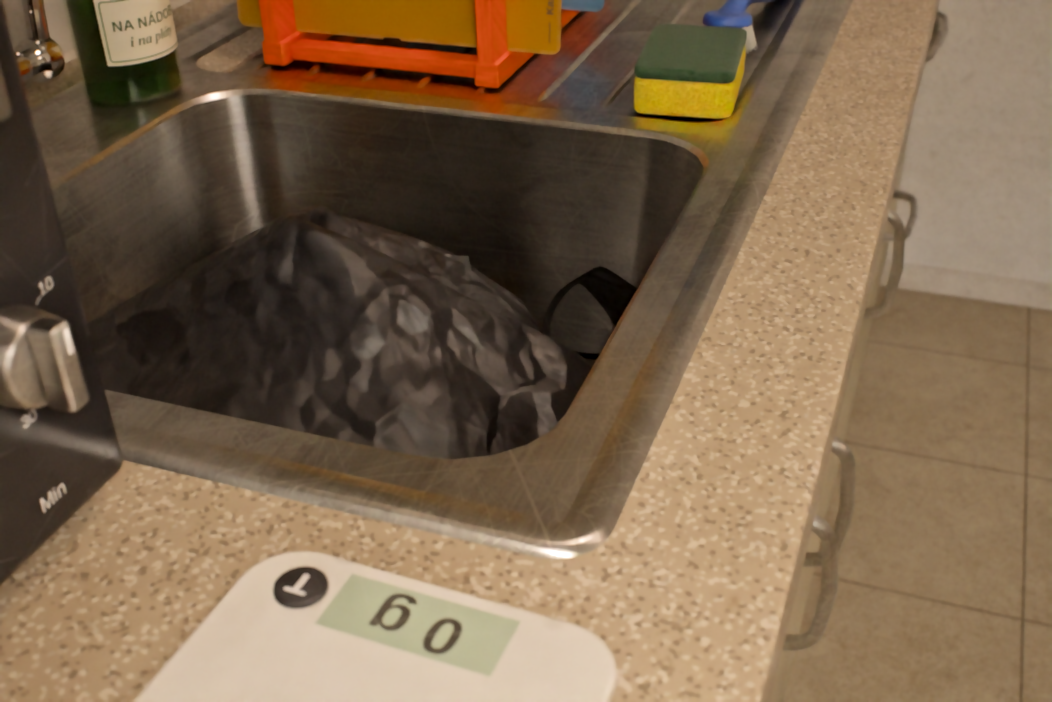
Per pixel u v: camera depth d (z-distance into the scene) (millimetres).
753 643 379
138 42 776
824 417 481
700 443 469
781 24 929
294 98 814
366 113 799
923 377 2100
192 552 423
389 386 599
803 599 1357
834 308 554
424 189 810
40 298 378
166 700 343
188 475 461
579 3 906
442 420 602
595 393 496
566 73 842
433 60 836
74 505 411
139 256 774
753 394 497
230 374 615
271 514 440
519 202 789
